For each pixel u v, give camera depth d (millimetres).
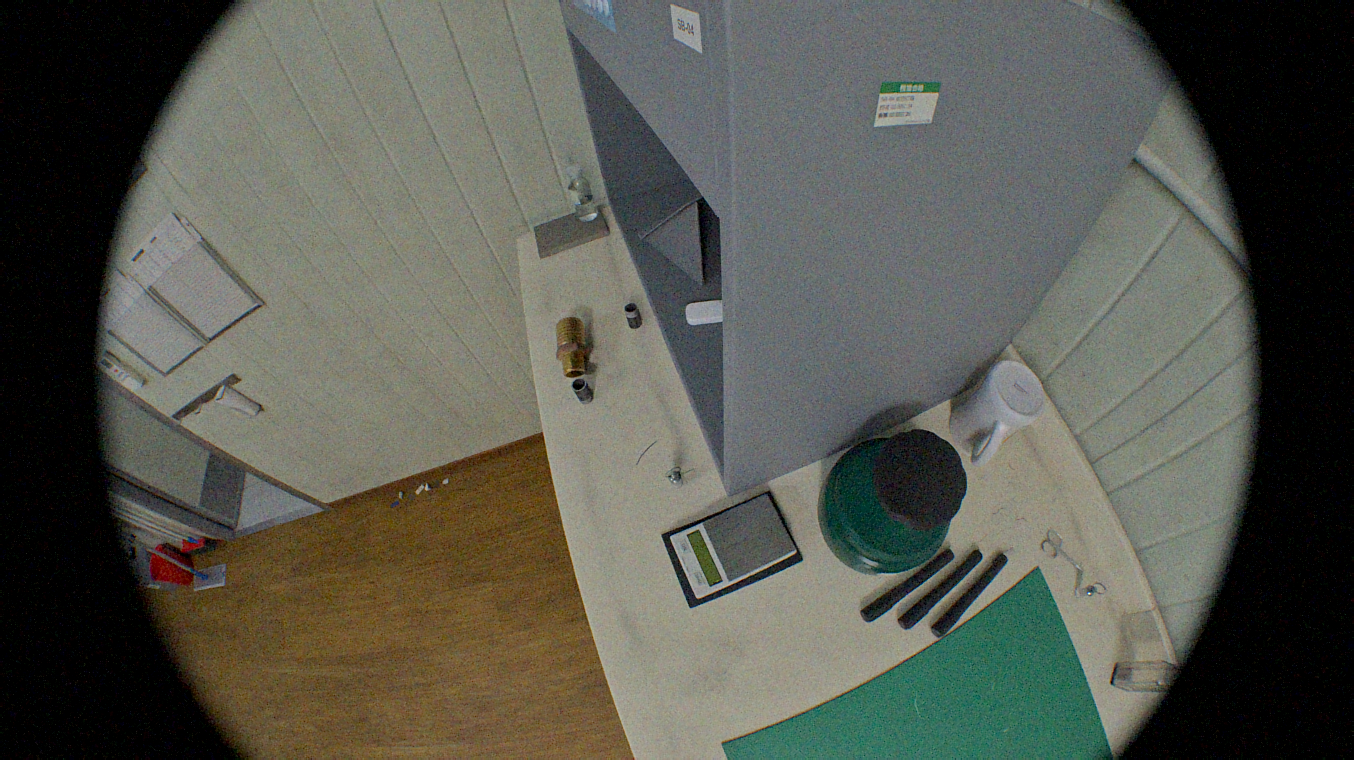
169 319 534
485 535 1380
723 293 215
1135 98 141
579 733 1000
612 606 439
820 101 125
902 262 221
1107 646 301
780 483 500
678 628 421
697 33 115
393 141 569
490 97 584
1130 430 325
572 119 676
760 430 351
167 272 466
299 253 635
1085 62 118
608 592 449
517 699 1063
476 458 1494
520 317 1036
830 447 474
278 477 1150
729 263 187
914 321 287
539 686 1089
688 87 147
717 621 421
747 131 129
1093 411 382
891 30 104
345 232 657
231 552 1339
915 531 384
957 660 350
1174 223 212
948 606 389
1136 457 319
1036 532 410
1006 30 105
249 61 324
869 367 325
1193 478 235
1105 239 304
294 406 939
